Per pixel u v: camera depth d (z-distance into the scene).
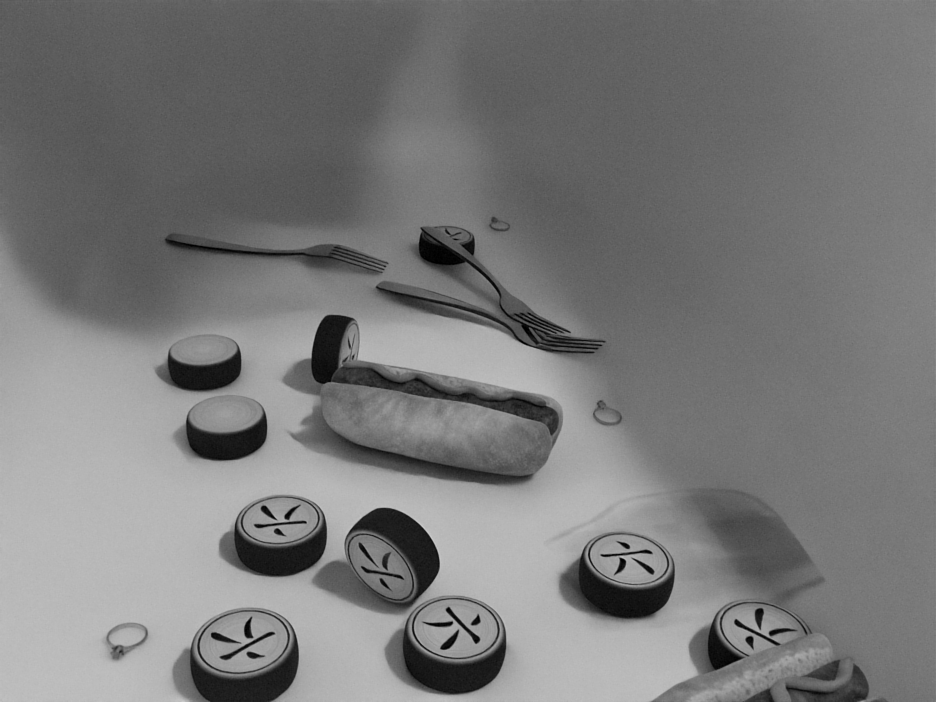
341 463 0.673
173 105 1.122
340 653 0.528
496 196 1.097
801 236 0.771
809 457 0.684
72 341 0.773
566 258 0.971
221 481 0.649
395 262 0.950
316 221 1.023
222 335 0.815
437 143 1.180
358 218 1.034
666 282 0.912
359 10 1.177
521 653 0.534
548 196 1.094
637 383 0.776
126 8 1.083
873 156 0.697
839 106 0.737
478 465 0.654
